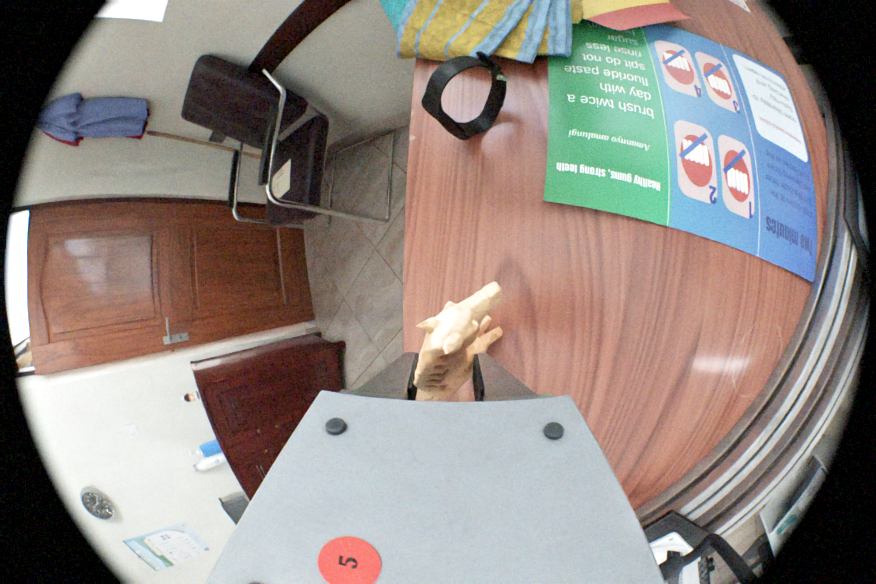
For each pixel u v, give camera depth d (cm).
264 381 96.7
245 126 69.8
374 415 6.6
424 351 8.1
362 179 128.7
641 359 14.5
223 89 45.0
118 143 32.6
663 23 7.3
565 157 15.8
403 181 114.4
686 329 12.4
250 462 81.9
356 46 52.7
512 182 18.9
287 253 148.8
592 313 16.6
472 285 21.5
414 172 23.6
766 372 6.7
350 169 133.5
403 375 11.3
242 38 32.9
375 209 124.9
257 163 116.9
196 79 34.7
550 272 18.1
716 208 10.0
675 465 11.6
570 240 17.0
